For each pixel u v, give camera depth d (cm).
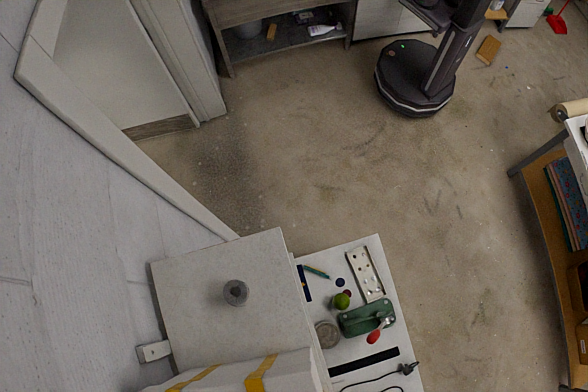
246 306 52.3
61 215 33.1
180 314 51.9
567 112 163.2
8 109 24.2
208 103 233.2
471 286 223.3
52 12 31.2
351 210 236.6
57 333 25.9
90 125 42.8
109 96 185.0
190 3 183.8
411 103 230.6
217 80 253.0
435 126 251.9
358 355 139.4
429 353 212.8
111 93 182.8
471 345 213.1
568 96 263.7
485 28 279.7
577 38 286.8
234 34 244.9
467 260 227.7
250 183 241.2
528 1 231.0
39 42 28.7
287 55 267.1
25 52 25.7
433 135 250.1
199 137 250.0
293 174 242.7
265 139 249.0
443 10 160.4
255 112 254.4
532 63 271.3
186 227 86.4
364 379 136.7
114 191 49.9
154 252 60.6
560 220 211.9
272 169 243.6
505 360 209.0
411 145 247.9
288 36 248.6
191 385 33.9
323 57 266.5
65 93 35.8
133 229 53.9
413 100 228.9
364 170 243.3
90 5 112.8
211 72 225.5
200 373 43.4
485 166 244.4
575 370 184.6
